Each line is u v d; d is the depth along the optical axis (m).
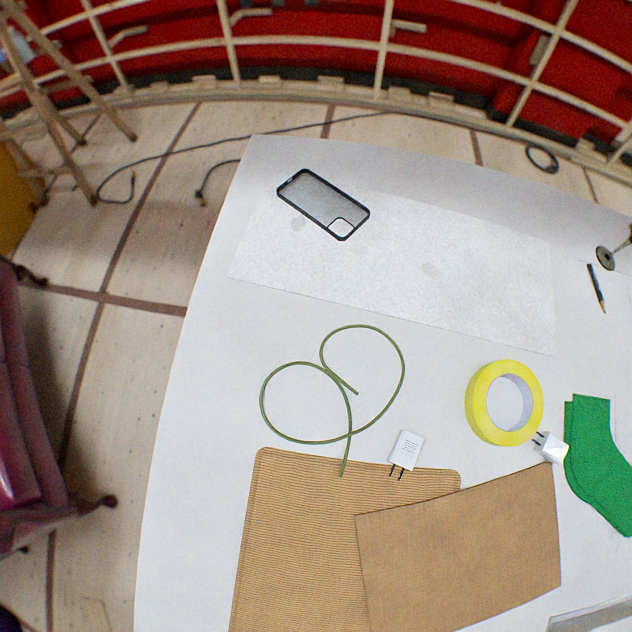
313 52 1.592
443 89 1.670
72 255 1.347
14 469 0.600
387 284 0.438
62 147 1.125
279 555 0.316
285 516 0.334
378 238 0.464
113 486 0.986
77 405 1.092
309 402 0.386
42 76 1.473
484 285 0.438
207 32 1.474
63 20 1.107
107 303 1.251
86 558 0.866
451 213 0.483
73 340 1.191
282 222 0.474
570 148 1.607
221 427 0.375
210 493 0.345
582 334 0.413
